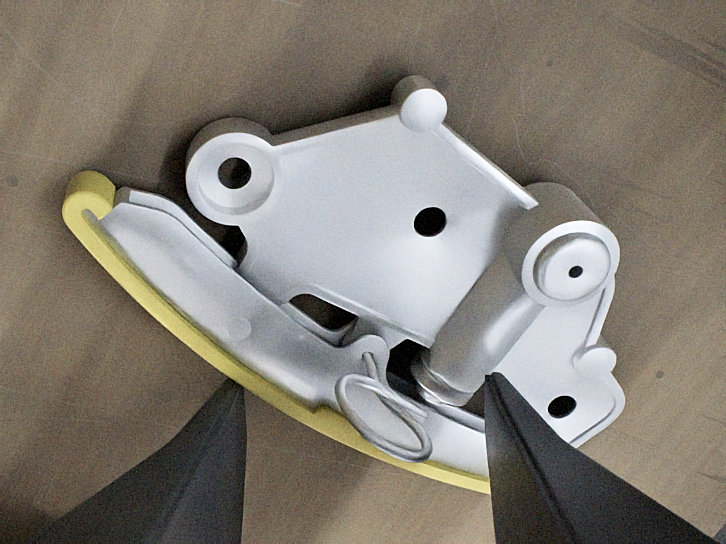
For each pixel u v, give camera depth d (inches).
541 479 4.44
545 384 6.31
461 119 5.61
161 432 6.53
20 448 6.49
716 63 5.59
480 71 5.47
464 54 5.42
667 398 6.81
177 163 5.58
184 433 5.31
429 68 5.44
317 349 5.89
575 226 5.26
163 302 5.62
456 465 6.50
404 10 5.26
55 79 5.27
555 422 6.50
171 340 6.18
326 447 6.74
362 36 5.31
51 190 5.59
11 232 5.69
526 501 4.65
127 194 5.38
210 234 5.82
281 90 5.42
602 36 5.44
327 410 6.11
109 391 6.33
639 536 3.84
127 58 5.25
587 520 4.00
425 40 5.35
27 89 5.28
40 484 6.66
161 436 6.55
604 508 4.09
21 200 5.60
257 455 6.71
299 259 5.68
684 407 6.87
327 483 6.90
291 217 5.52
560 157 5.79
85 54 5.21
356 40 5.32
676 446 7.05
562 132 5.71
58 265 5.83
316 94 5.45
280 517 7.02
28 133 5.40
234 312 5.71
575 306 5.97
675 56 5.54
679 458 7.11
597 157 5.82
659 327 6.49
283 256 5.66
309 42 5.30
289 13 5.21
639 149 5.82
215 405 5.70
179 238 5.41
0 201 5.59
